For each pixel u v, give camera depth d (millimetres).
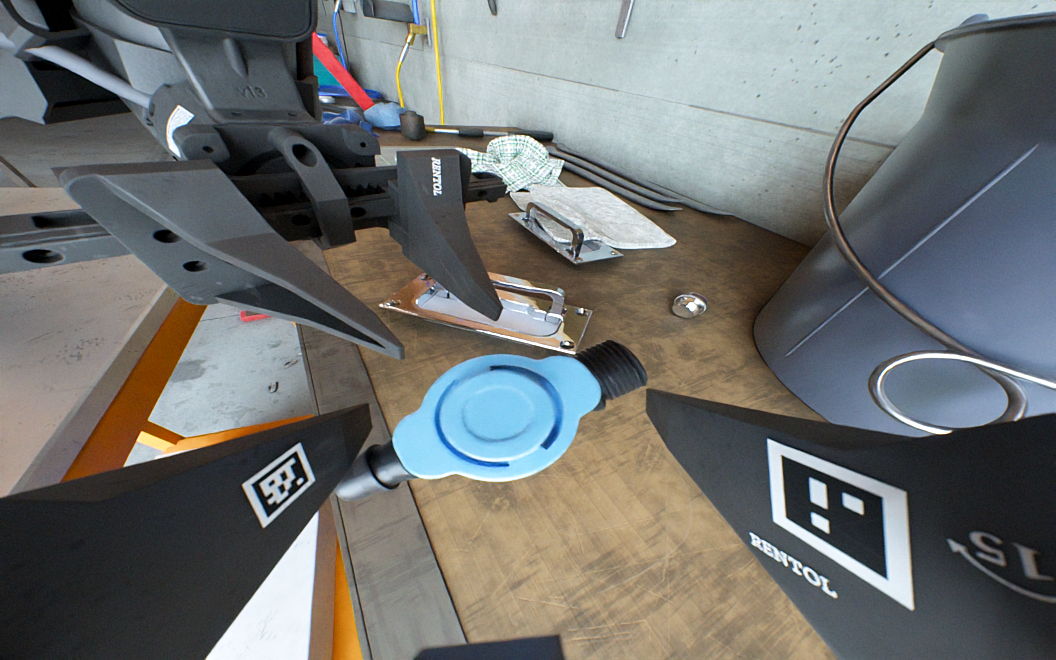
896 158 185
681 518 166
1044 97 117
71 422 156
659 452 193
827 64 391
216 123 110
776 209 491
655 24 536
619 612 135
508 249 369
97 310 209
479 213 440
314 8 99
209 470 51
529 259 357
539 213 417
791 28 405
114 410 179
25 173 2082
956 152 147
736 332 293
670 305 316
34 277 227
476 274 116
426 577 137
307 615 462
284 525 64
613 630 131
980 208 138
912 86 346
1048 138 119
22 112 126
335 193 117
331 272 300
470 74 1066
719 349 272
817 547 51
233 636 439
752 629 135
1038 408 144
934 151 158
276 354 1173
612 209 464
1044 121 119
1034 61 118
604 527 159
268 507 61
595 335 270
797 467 53
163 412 963
